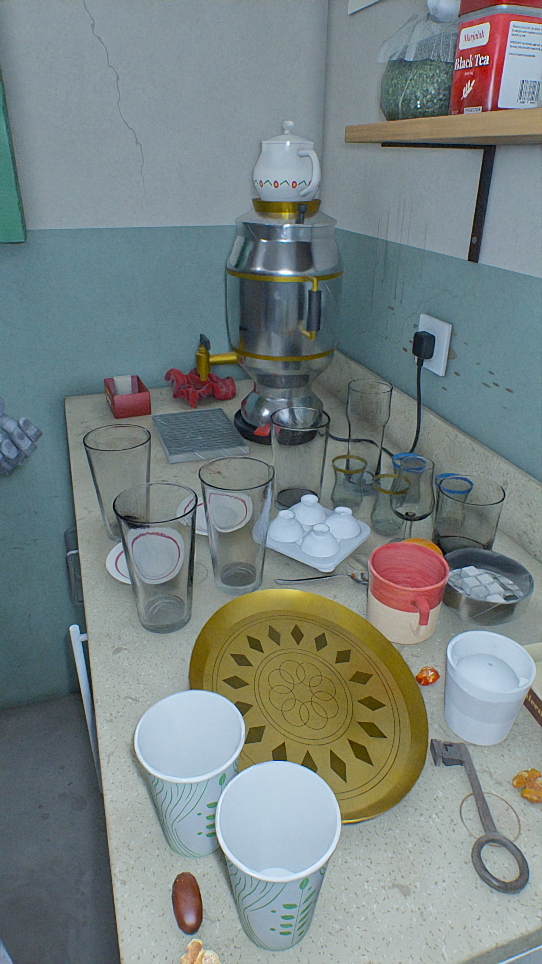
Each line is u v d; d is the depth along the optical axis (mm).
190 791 418
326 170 1308
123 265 1293
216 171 1269
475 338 909
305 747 556
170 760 490
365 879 457
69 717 1689
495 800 515
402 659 633
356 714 589
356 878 458
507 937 424
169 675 636
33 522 1488
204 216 1301
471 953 415
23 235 1094
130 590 761
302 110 1269
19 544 1502
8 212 1070
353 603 743
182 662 653
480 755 554
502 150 800
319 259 1003
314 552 781
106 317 1329
